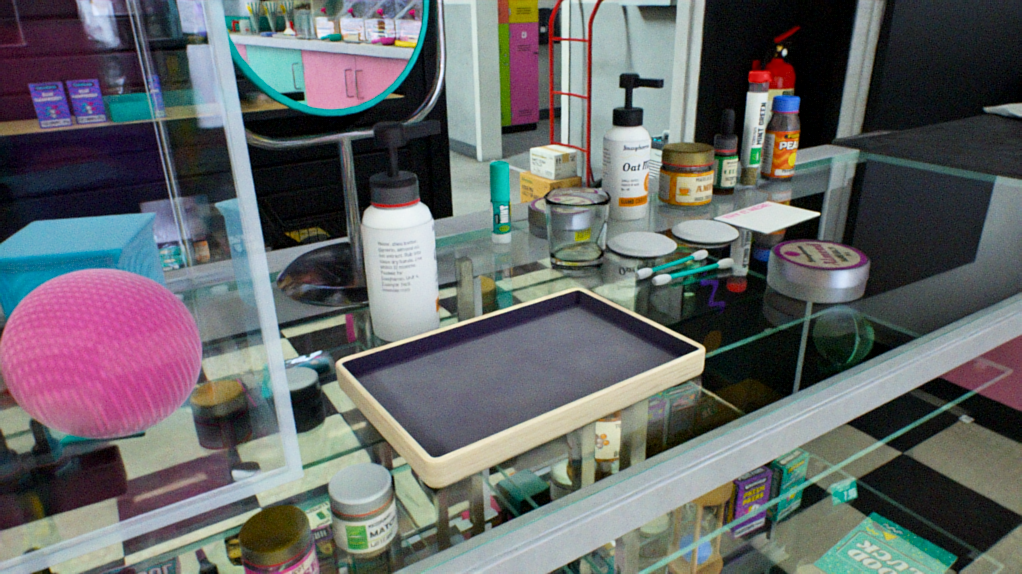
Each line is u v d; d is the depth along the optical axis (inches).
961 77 114.84
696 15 98.84
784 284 18.49
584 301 17.72
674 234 23.35
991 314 17.19
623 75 23.70
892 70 105.34
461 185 179.75
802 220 24.59
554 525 10.69
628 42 141.28
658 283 19.34
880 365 14.99
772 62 102.85
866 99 107.30
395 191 15.34
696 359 14.51
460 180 184.68
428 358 15.48
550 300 17.38
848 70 102.75
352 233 19.92
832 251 18.95
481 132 201.64
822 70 106.28
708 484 12.27
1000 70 119.89
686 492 11.99
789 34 102.17
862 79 104.41
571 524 10.70
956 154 33.75
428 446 12.44
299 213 75.81
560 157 148.37
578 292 17.79
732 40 102.38
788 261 18.32
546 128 254.03
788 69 101.70
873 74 105.81
